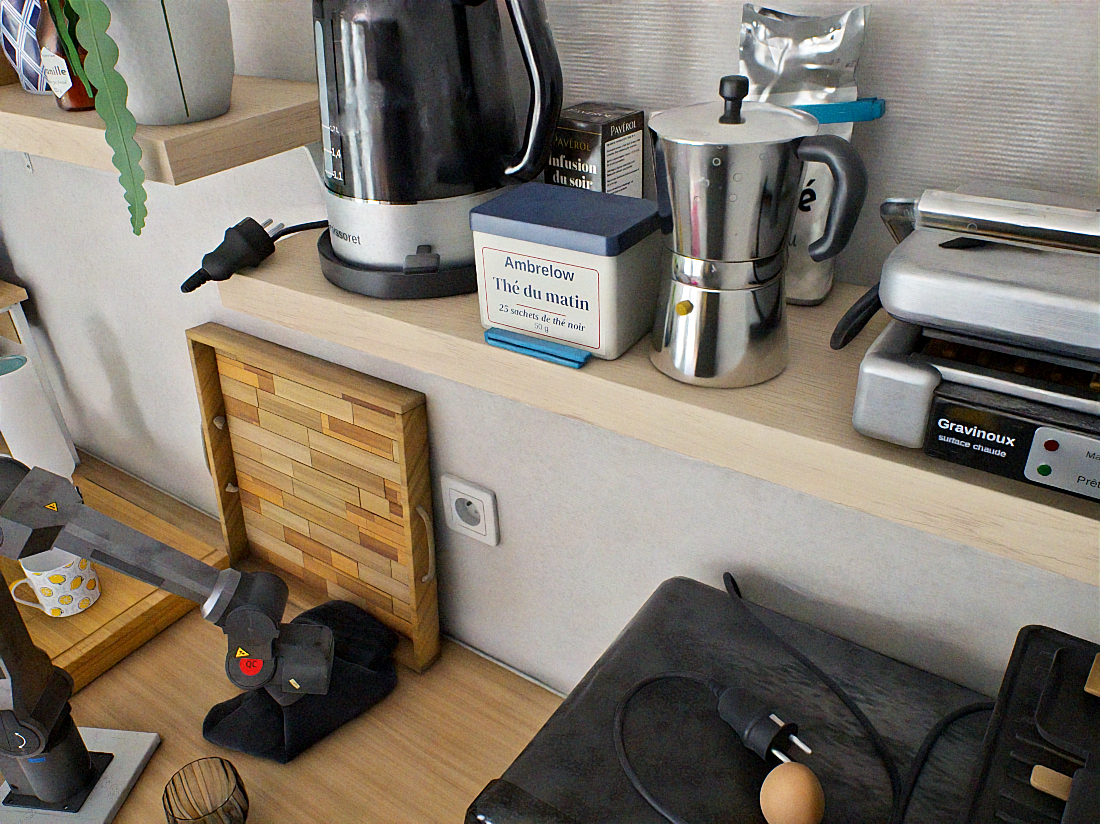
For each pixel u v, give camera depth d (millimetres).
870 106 575
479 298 625
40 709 967
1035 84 554
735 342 535
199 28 737
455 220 670
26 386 1285
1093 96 539
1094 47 528
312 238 817
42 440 1324
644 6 676
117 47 692
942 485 464
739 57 607
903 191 628
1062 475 419
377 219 669
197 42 740
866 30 595
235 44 956
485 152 665
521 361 601
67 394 1642
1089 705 568
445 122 640
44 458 1335
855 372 560
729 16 643
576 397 587
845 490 499
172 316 1293
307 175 984
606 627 1039
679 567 925
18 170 1363
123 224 1256
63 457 1361
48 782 1006
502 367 614
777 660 756
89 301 1423
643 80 703
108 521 877
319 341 1112
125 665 1227
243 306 765
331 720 1099
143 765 1077
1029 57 549
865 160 633
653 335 574
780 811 593
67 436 1635
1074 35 531
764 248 511
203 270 732
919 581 765
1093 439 404
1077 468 414
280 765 1076
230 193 1080
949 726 691
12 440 1310
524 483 1008
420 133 638
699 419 536
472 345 622
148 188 1179
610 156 676
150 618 1255
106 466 1659
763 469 525
